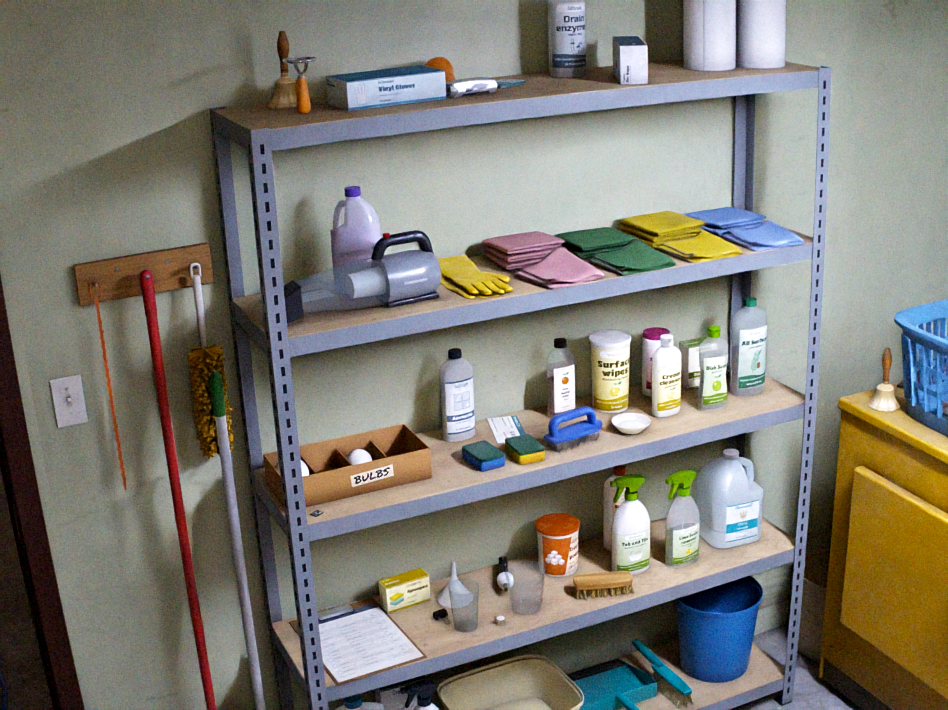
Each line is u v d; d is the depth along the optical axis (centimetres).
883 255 363.8
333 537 314.2
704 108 321.3
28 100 250.7
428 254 271.8
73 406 274.7
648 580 324.6
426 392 312.6
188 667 308.1
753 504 335.0
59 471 278.4
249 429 293.9
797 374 363.4
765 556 332.9
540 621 308.7
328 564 316.0
